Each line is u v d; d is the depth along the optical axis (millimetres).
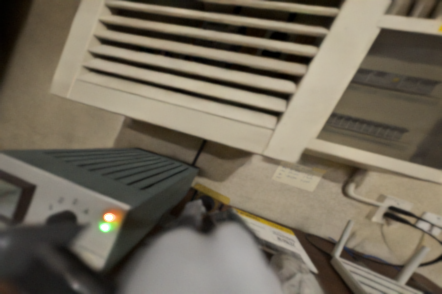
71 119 432
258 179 339
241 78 129
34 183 118
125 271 65
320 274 194
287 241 248
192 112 134
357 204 304
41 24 442
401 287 192
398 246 293
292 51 119
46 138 452
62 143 441
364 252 304
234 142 128
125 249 132
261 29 315
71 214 109
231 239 56
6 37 470
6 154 129
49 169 124
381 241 298
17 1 456
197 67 139
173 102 138
